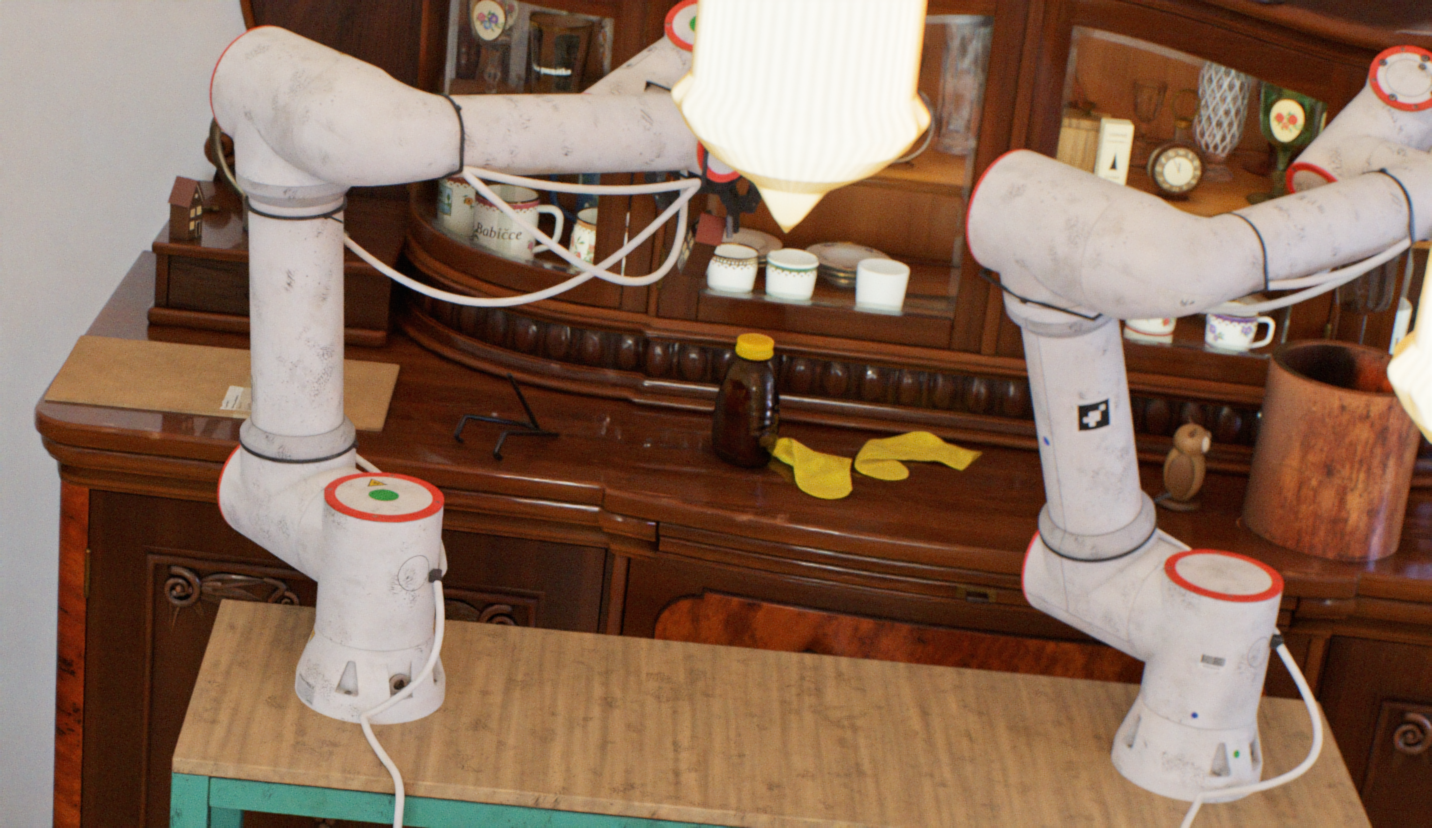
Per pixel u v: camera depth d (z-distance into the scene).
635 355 3.612
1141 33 3.337
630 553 3.426
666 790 2.910
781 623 3.394
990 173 2.780
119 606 3.593
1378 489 3.265
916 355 3.538
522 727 3.015
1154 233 2.657
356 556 2.954
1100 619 2.981
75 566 3.583
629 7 3.445
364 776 2.909
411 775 2.914
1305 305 3.430
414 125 2.789
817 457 3.449
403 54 3.867
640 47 3.462
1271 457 3.315
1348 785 2.980
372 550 2.946
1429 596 3.264
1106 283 2.681
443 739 2.985
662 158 2.970
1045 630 3.335
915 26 1.217
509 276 3.639
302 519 3.015
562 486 3.398
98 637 3.615
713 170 3.000
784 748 3.000
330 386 3.018
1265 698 3.152
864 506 3.365
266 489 3.053
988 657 3.353
